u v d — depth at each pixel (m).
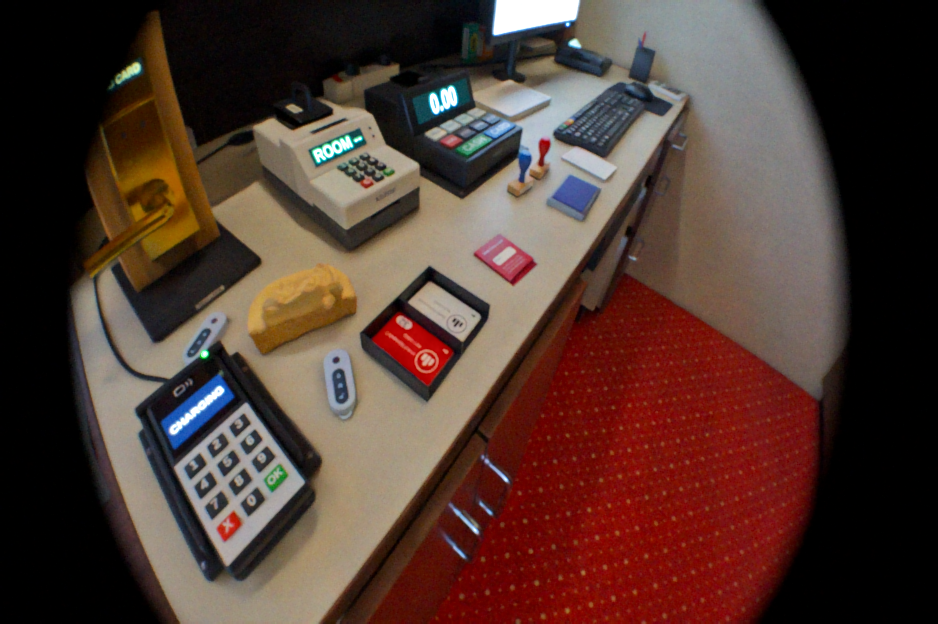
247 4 0.631
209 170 0.617
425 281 0.467
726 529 1.024
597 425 1.237
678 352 1.480
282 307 0.369
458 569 0.767
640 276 1.739
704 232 1.447
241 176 0.608
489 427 0.392
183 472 0.259
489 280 0.489
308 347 0.395
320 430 0.337
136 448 0.299
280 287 0.387
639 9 1.232
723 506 1.072
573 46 1.221
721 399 1.342
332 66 0.857
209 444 0.273
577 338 1.482
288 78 0.777
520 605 0.886
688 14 1.133
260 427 0.291
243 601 0.242
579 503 1.065
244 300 0.429
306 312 0.390
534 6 0.876
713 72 1.168
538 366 0.470
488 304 0.429
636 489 1.101
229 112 0.699
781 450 1.206
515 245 0.536
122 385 0.337
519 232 0.566
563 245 0.554
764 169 1.190
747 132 1.179
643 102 1.075
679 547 0.991
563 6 1.002
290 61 0.763
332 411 0.348
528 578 0.929
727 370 1.438
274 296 0.361
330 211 0.479
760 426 1.271
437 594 0.632
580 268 0.556
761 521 1.036
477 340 0.422
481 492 0.515
